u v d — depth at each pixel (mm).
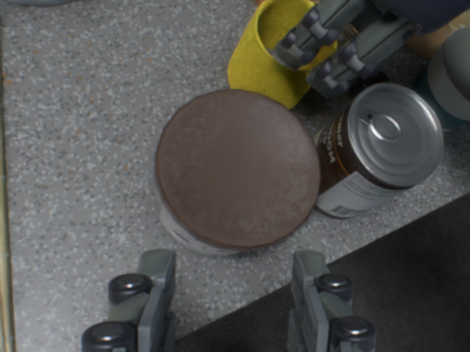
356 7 293
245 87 436
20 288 346
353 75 340
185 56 445
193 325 389
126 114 409
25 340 339
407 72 548
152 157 409
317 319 187
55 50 398
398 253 1530
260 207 351
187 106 346
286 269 432
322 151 405
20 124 373
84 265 367
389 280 1493
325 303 199
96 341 158
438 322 1525
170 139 335
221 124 355
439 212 1635
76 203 376
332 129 394
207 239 329
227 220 339
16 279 346
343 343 175
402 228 1560
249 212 347
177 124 340
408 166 384
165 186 326
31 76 385
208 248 371
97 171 388
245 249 340
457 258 1617
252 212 348
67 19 409
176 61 440
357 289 1442
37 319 345
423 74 485
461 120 481
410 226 1574
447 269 1589
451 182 533
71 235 369
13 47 385
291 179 367
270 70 400
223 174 346
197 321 391
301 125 380
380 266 1493
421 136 398
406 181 380
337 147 383
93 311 362
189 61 445
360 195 400
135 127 410
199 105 350
